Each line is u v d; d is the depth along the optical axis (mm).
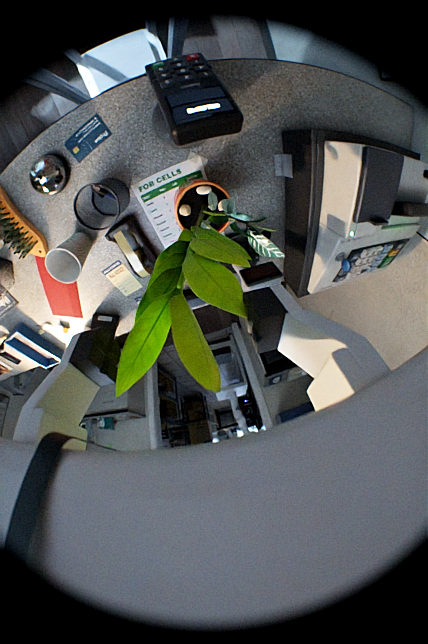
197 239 106
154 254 390
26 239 246
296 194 293
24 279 331
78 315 478
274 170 290
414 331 447
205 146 240
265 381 1474
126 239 336
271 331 54
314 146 181
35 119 320
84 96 238
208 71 86
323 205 262
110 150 206
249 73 127
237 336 2071
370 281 649
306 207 283
